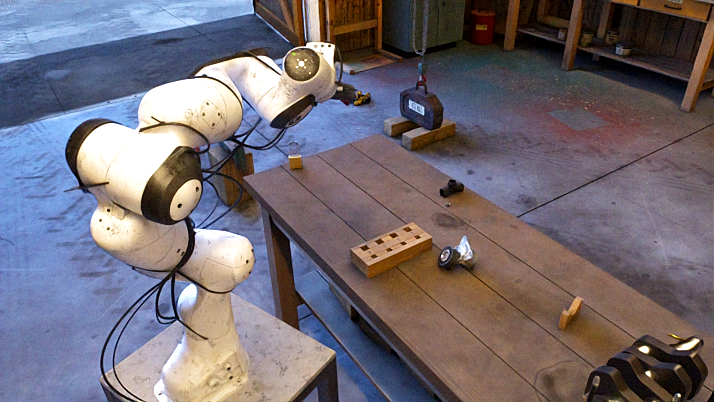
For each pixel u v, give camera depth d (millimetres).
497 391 1147
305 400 2080
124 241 819
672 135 3873
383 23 5502
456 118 4196
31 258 2857
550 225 2994
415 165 1969
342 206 1755
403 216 1700
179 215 786
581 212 3092
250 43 5958
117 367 1287
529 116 4197
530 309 1347
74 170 801
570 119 4135
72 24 6863
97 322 2453
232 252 1045
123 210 810
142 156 767
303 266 2751
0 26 6896
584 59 5277
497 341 1263
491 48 5622
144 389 1232
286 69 1047
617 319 1310
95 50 5902
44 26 6824
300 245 1649
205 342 1166
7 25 6927
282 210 1744
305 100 1094
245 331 1376
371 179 1894
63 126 4255
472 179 3426
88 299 2582
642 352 1071
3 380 2187
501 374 1183
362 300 1392
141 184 755
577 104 4369
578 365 1198
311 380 1257
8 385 2166
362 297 1398
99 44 6088
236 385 1225
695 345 1107
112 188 771
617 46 4649
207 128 846
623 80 4790
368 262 1445
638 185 3319
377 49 5539
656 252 2774
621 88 4635
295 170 1960
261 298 2561
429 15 5234
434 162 3621
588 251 2795
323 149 3816
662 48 4769
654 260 2721
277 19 6140
